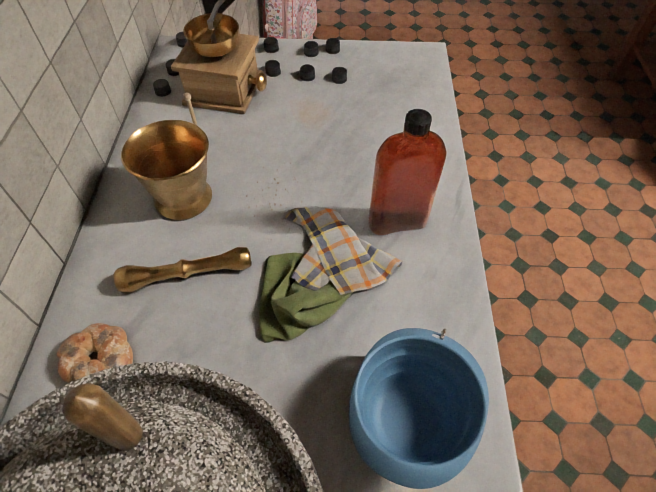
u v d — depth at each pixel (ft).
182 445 1.252
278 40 3.419
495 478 1.811
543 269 5.816
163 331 2.146
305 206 2.557
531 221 6.231
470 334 2.143
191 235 2.447
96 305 2.219
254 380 2.021
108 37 2.716
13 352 1.998
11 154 1.946
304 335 2.138
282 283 2.209
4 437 1.397
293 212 2.515
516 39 8.546
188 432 1.288
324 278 2.251
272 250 2.396
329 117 2.957
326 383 2.015
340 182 2.654
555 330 5.362
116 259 2.363
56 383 2.011
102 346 2.013
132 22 3.017
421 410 1.943
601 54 8.299
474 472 1.822
